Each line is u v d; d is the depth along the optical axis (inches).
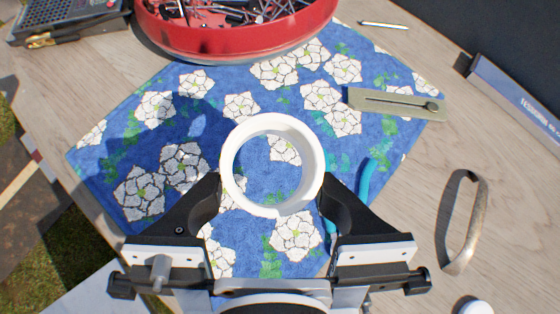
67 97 14.86
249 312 4.46
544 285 12.17
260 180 13.55
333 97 15.54
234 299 4.77
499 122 15.93
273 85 15.61
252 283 4.99
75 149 13.55
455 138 15.24
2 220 41.67
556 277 12.34
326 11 13.75
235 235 12.53
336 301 5.48
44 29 15.11
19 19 15.06
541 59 14.20
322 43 17.00
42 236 41.59
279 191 13.41
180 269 5.68
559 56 13.26
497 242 13.05
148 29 13.39
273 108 15.06
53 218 42.87
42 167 44.59
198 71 15.71
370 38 17.64
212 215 7.67
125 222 12.40
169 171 13.45
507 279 12.30
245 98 15.20
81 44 16.39
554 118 15.45
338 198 7.30
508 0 13.40
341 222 7.42
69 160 13.31
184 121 14.49
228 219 12.78
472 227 12.04
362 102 15.12
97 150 13.62
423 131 15.26
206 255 5.92
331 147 14.40
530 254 12.82
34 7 15.51
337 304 5.43
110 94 15.05
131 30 16.93
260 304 4.53
